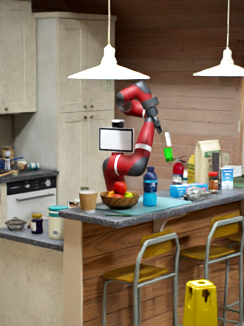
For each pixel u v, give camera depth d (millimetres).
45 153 7480
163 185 8117
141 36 8100
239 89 7401
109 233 4519
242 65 7372
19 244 4687
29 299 4681
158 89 8031
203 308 3655
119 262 4611
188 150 7869
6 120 7668
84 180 7666
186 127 7856
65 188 7493
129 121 8320
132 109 5342
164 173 8093
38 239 4588
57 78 7278
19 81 7294
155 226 4805
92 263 4436
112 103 7856
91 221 4249
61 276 4485
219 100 7575
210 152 5197
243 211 5515
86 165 7666
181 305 5117
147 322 4867
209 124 7677
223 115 7563
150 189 4473
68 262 4417
